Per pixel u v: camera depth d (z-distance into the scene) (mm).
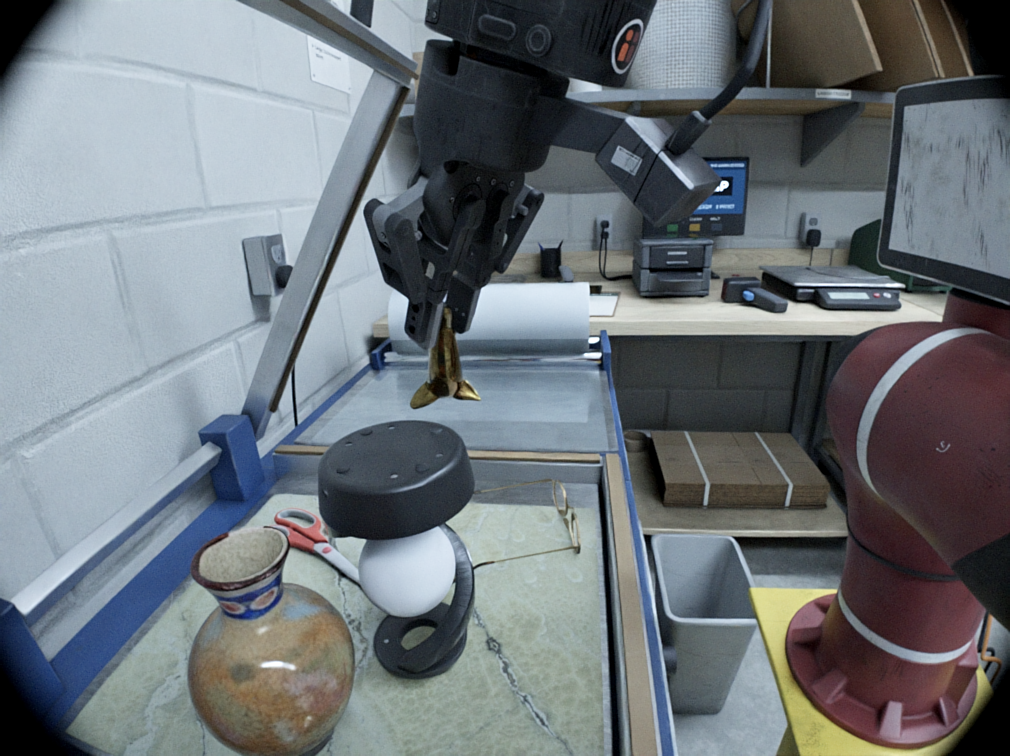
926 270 391
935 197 372
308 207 1073
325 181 1145
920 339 305
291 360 718
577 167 1846
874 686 419
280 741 308
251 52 843
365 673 435
